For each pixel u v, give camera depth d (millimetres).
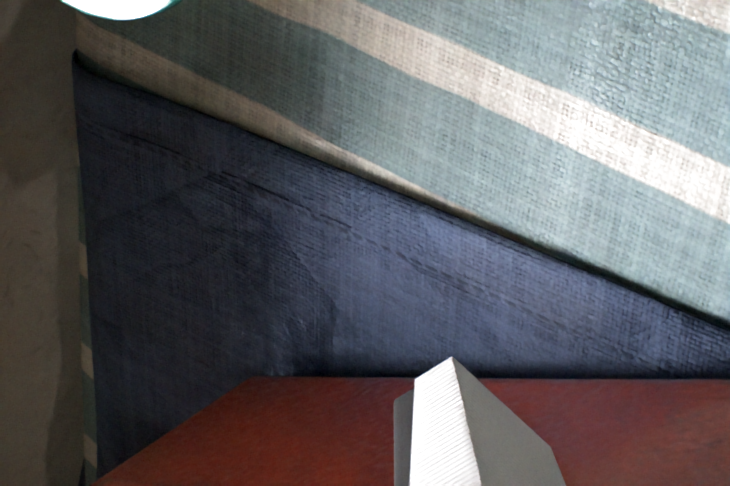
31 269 484
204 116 357
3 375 495
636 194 289
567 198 300
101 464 456
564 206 302
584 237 302
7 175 456
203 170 365
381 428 308
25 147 457
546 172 301
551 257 305
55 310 503
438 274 328
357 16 317
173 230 382
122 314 410
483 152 310
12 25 431
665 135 279
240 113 353
